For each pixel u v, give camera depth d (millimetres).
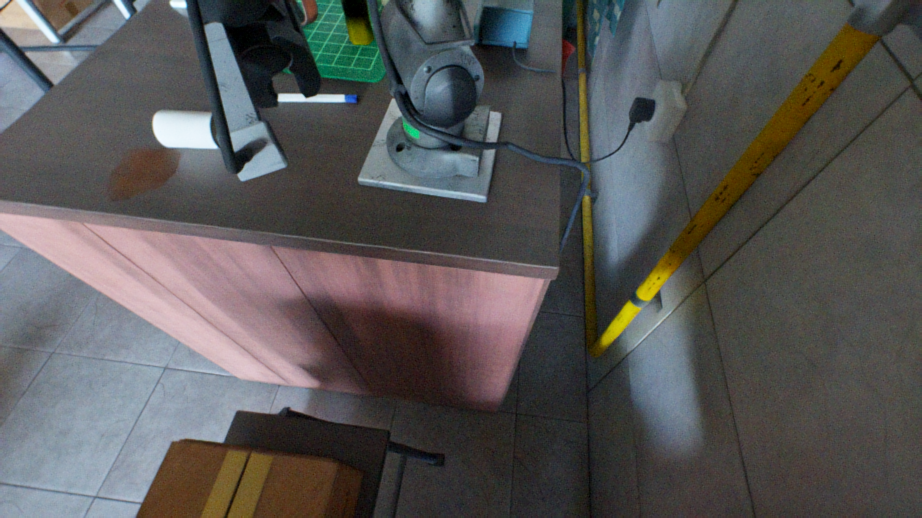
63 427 936
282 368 826
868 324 299
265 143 301
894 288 284
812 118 378
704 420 494
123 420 948
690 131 625
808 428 341
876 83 316
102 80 507
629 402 738
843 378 315
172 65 529
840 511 304
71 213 404
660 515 575
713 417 476
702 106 596
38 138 449
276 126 474
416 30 310
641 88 882
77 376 998
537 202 426
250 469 402
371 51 557
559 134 485
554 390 1023
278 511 389
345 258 419
